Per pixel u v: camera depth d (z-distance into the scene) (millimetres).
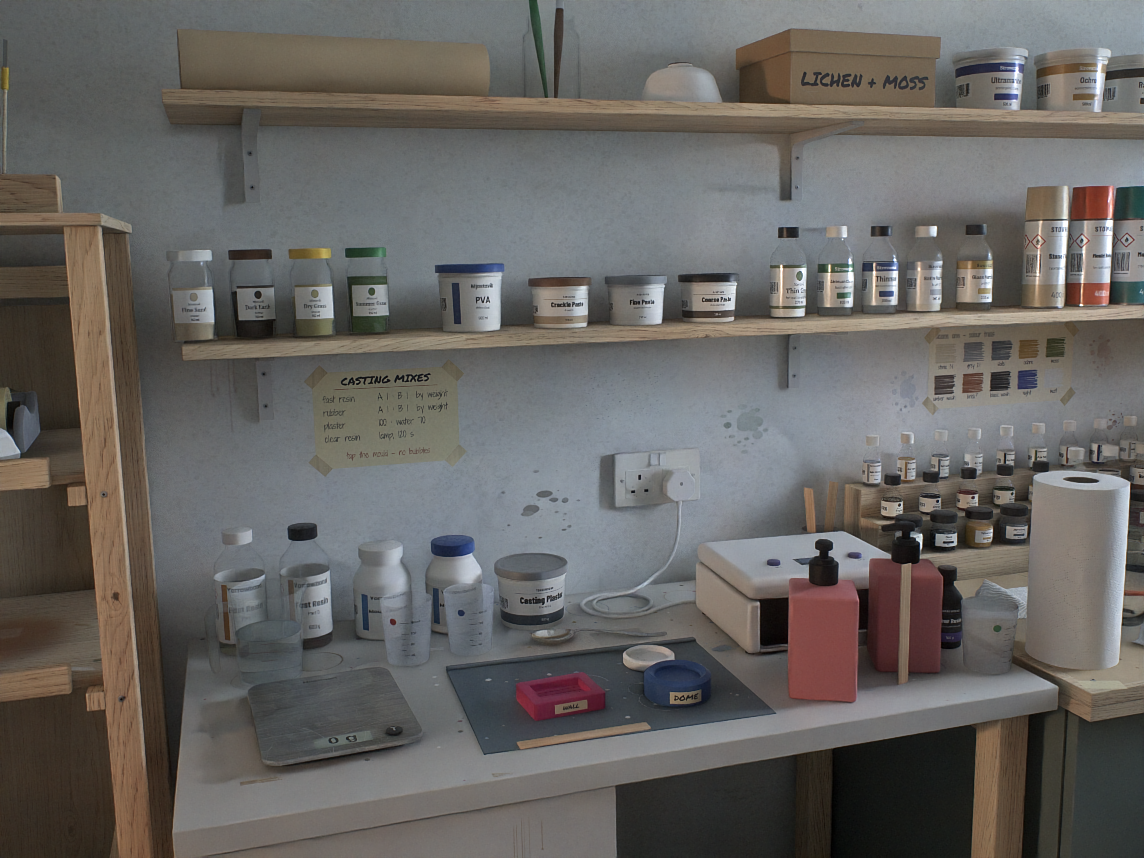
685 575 1766
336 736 1161
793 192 1718
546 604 1525
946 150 1799
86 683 1150
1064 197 1737
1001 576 1736
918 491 1795
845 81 1533
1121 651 1409
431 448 1609
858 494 1770
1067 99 1684
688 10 1632
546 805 1131
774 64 1543
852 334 1796
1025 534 1749
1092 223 1769
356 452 1576
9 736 1464
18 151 1392
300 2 1468
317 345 1373
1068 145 1870
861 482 1842
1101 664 1350
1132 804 1359
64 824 1502
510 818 1121
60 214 1053
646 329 1503
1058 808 1352
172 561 1521
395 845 1087
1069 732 1328
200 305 1366
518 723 1224
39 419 1419
